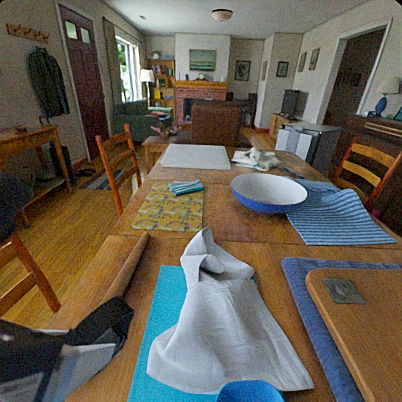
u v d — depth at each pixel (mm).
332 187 1079
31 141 1894
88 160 3472
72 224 1994
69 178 2641
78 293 489
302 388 338
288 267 547
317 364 379
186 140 2411
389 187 2143
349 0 3071
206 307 428
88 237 1838
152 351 380
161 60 6103
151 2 3609
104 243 646
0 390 76
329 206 869
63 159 2360
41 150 2323
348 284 454
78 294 487
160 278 538
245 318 427
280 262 604
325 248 664
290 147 2042
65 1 2655
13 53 2009
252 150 1528
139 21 4757
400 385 304
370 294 450
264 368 368
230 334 392
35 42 2264
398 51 2495
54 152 2440
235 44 6099
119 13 4244
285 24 4505
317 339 391
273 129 5767
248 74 6440
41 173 2179
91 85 3477
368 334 374
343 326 386
